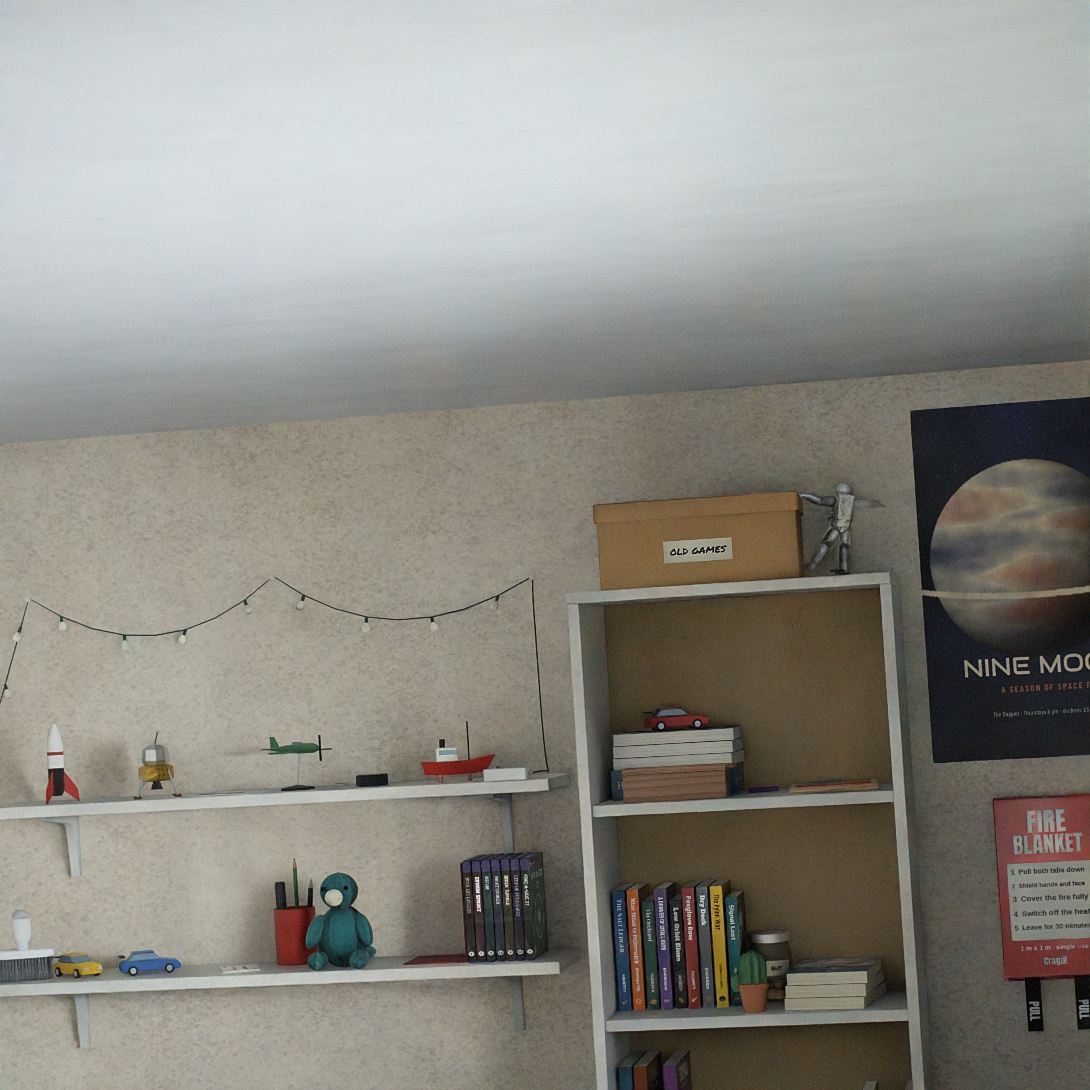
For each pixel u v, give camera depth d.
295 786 4.746
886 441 4.711
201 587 4.914
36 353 3.694
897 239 3.129
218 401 4.466
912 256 3.274
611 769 4.722
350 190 2.599
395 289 3.288
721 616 4.720
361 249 2.963
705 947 4.568
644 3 1.928
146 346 3.691
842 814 4.673
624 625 4.748
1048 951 4.590
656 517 4.481
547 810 4.792
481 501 4.831
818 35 2.062
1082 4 2.012
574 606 4.503
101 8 1.849
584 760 4.492
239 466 4.909
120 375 4.013
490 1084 4.794
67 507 4.963
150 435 4.940
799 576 4.454
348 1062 4.839
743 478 4.752
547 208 2.770
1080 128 2.508
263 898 4.876
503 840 4.788
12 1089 4.945
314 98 2.177
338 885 4.675
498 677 4.815
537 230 2.906
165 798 4.732
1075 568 4.647
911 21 2.034
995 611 4.667
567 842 4.784
